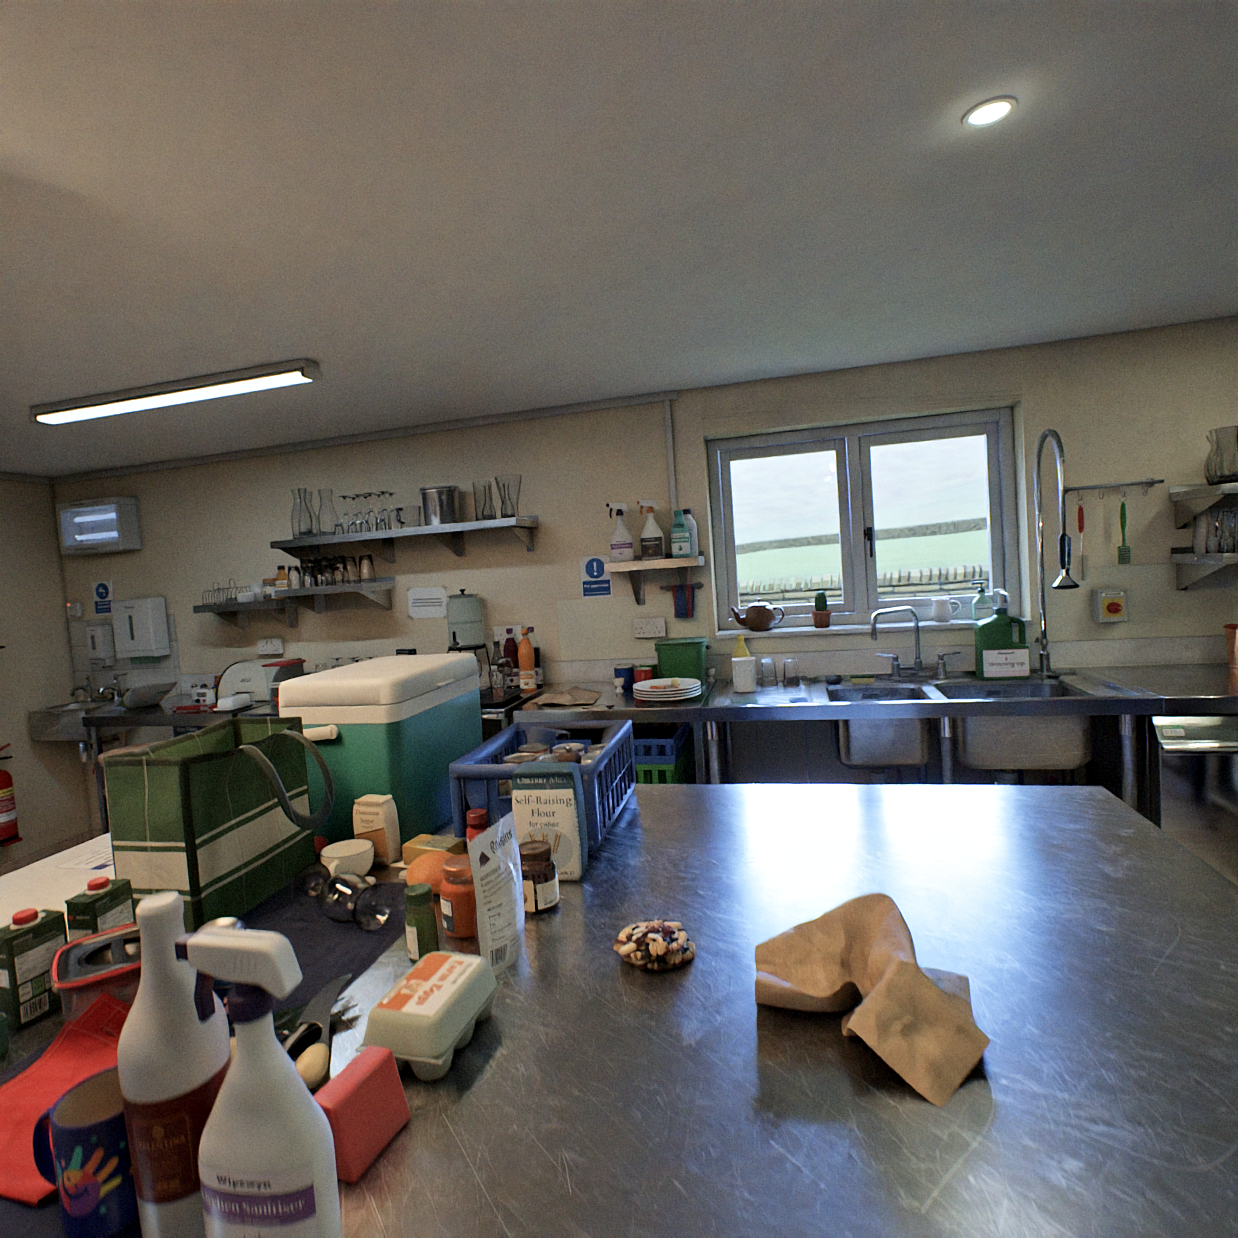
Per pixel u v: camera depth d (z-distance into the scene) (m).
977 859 1.216
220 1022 0.617
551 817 1.244
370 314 2.079
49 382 2.479
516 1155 0.664
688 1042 0.805
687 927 1.063
